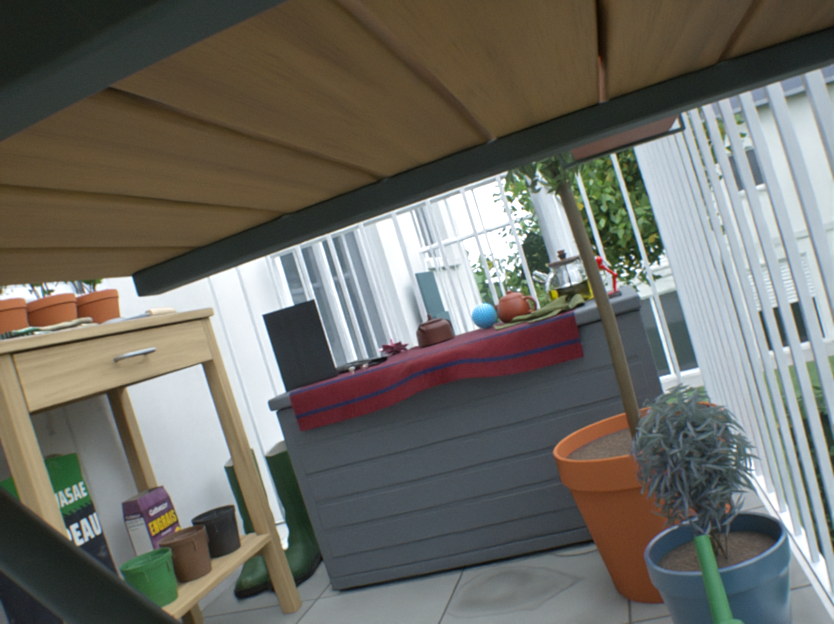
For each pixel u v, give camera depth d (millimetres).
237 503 2173
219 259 432
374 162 354
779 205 708
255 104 217
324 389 1761
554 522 1670
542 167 1383
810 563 1041
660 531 1236
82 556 128
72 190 250
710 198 1130
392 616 1596
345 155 320
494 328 1879
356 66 212
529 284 2091
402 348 2077
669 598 1005
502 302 1897
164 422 2102
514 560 1709
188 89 188
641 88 364
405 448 1741
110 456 1846
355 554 1807
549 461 1657
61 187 234
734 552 1037
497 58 245
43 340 1239
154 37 110
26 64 110
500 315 1900
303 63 196
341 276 2232
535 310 1878
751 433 1459
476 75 258
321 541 1827
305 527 2131
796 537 1140
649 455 1008
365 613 1658
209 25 113
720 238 1132
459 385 1692
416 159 378
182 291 2386
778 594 952
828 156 502
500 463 1689
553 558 1648
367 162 349
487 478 1698
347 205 409
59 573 123
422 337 1968
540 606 1425
